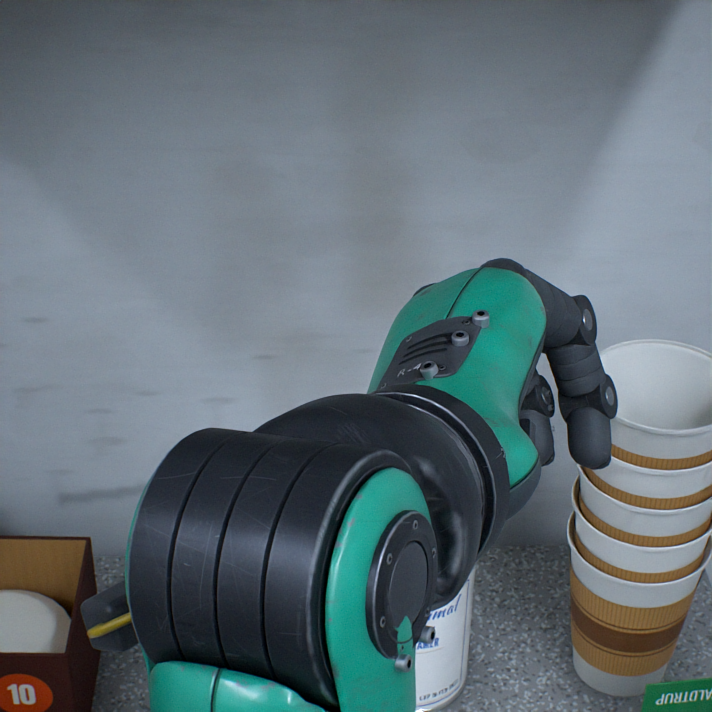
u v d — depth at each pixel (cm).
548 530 116.4
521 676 103.2
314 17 91.5
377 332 105.0
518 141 97.3
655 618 96.6
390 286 102.9
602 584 95.7
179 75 93.1
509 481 52.4
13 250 99.3
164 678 43.5
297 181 97.9
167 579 42.6
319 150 96.7
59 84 92.9
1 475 109.9
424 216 100.0
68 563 100.5
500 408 54.1
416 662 97.4
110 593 53.7
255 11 91.1
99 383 105.9
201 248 100.2
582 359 67.9
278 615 41.2
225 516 42.2
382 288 103.0
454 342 56.6
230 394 107.1
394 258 101.7
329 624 41.1
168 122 94.9
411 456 45.8
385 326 104.7
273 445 44.1
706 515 93.3
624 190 99.8
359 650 42.0
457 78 94.5
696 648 105.6
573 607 100.2
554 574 111.1
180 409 107.6
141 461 110.0
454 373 55.1
